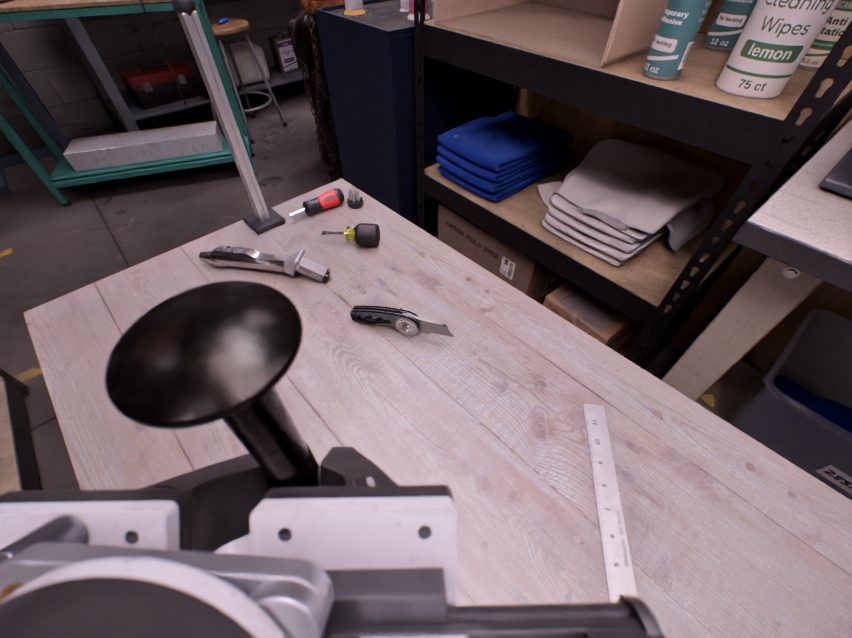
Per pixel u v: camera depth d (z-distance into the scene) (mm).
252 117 2900
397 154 1302
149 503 81
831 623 343
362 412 483
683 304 873
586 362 533
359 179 1578
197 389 69
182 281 646
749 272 1129
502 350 547
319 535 79
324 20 1230
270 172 2348
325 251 698
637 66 764
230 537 123
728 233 710
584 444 455
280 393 502
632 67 760
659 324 914
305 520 79
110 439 461
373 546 79
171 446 455
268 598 57
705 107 646
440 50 1007
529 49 845
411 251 697
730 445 453
